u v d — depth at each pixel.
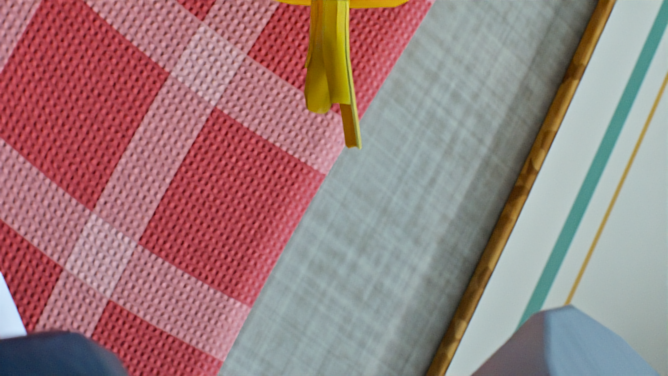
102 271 0.195
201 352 0.204
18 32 0.184
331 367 0.216
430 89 0.219
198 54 0.198
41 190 0.189
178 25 0.196
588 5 0.233
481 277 0.225
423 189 0.221
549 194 0.229
